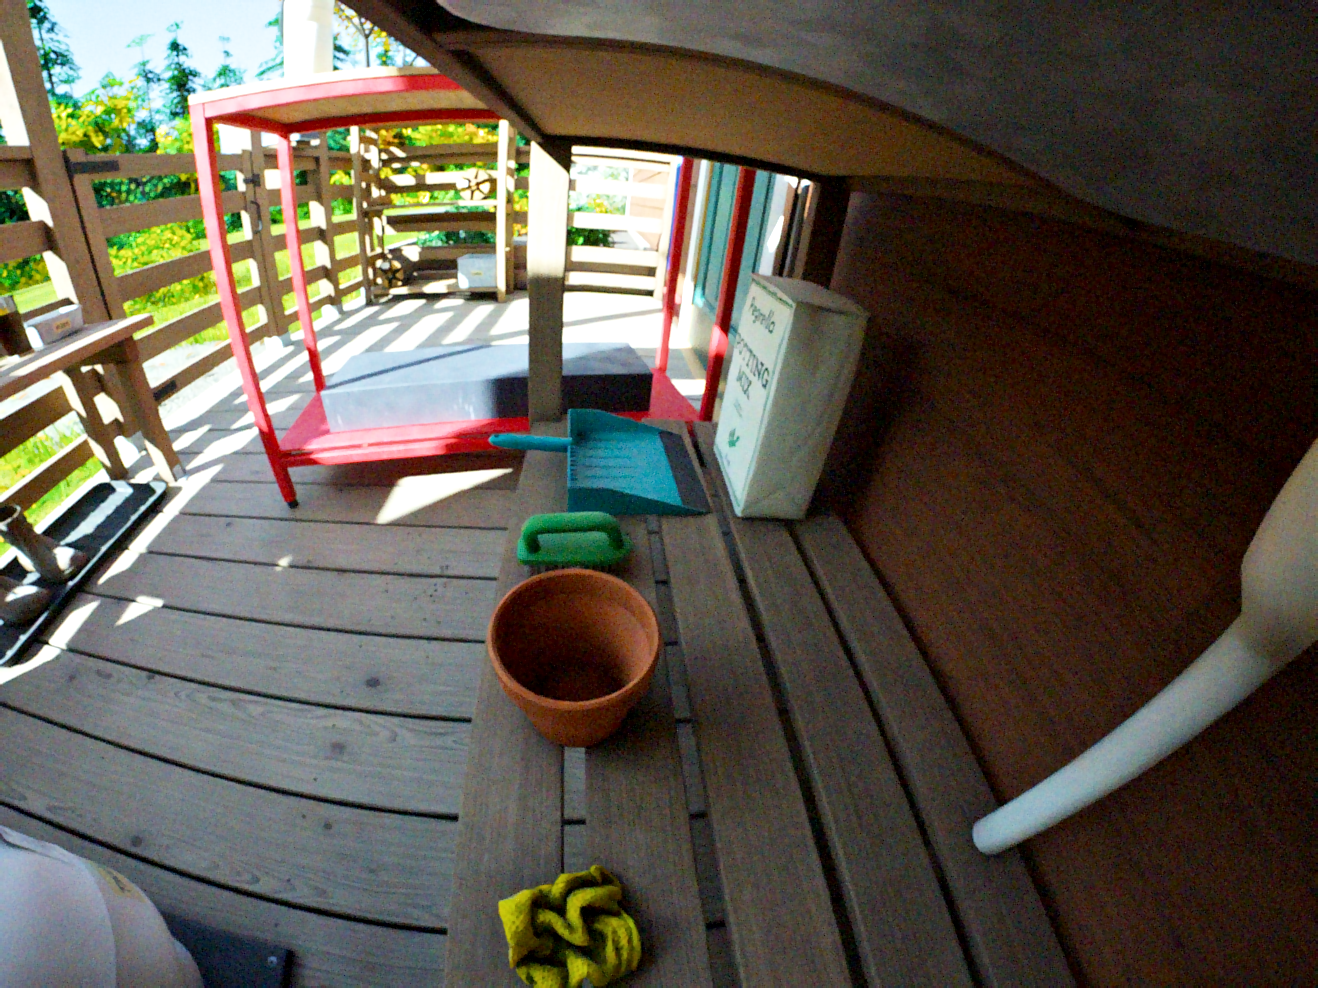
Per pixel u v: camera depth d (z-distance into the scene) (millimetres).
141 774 369
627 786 349
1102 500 302
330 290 2097
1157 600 240
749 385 627
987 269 425
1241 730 158
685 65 220
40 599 472
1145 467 261
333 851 394
